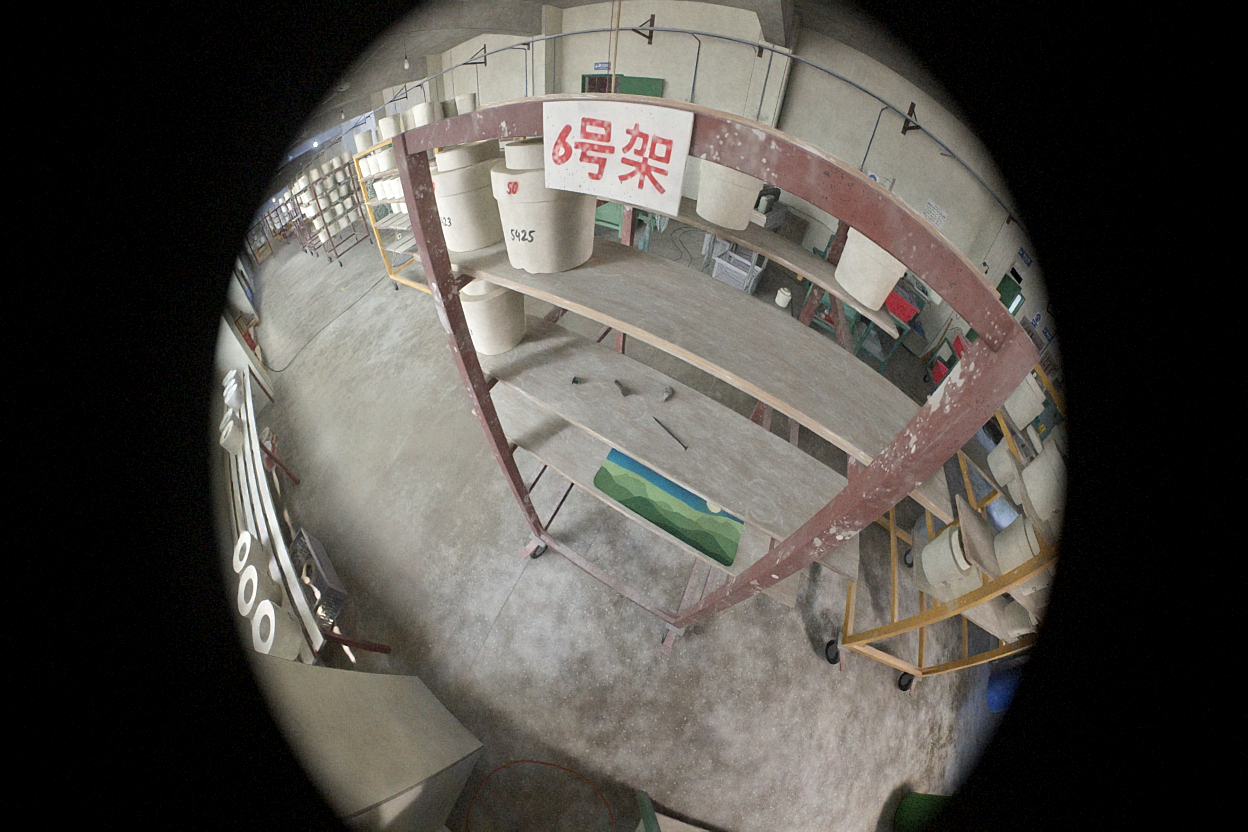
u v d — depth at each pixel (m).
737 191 0.581
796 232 3.793
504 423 0.861
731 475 0.564
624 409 0.618
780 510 0.534
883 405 0.368
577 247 0.415
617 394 0.637
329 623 0.955
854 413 0.344
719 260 2.966
